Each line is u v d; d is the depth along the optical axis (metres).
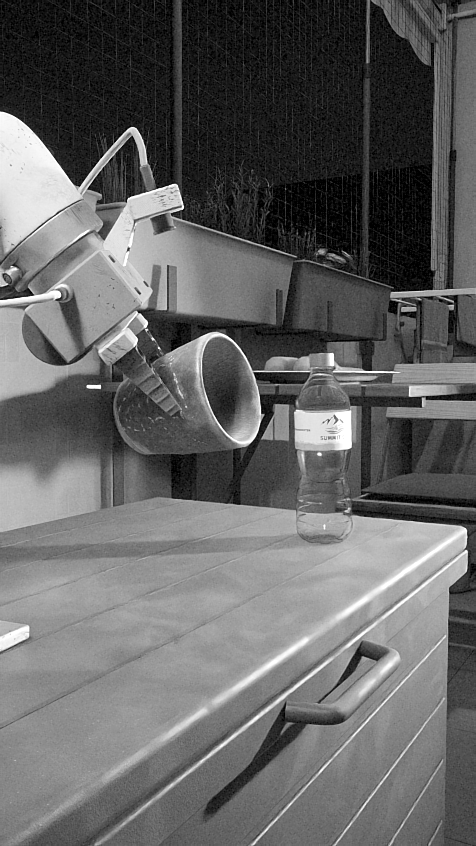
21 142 0.506
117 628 0.547
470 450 2.786
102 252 0.486
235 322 1.505
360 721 0.675
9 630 0.510
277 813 0.537
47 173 0.513
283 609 0.593
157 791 0.386
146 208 0.526
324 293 1.804
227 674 0.462
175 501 1.114
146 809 0.374
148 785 0.375
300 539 0.852
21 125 0.513
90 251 0.526
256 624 0.557
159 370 0.550
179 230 1.272
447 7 3.508
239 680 0.457
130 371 0.504
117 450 1.418
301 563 0.741
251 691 0.464
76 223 0.516
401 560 0.754
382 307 2.153
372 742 0.695
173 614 0.580
